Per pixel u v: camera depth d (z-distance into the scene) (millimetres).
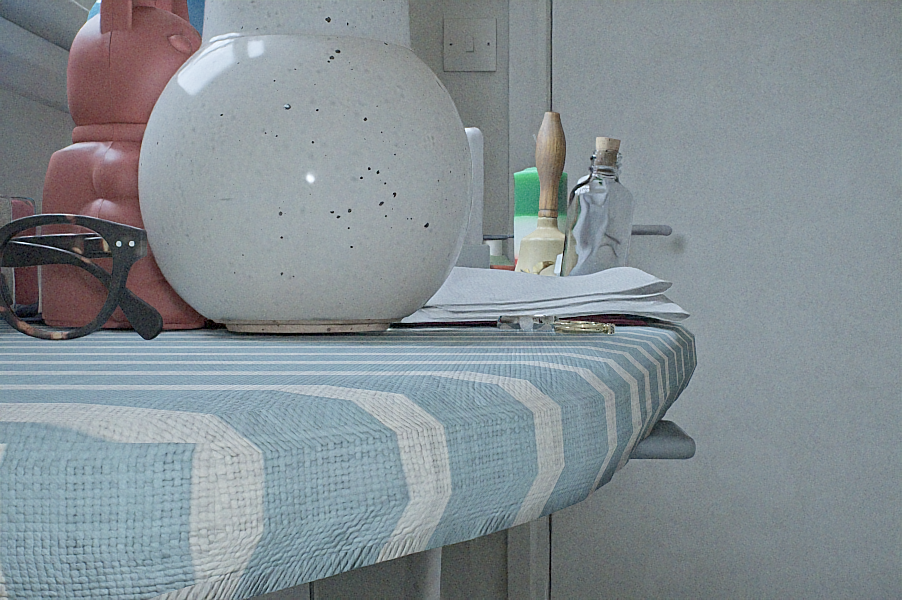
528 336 440
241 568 195
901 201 2025
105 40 506
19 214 578
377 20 437
